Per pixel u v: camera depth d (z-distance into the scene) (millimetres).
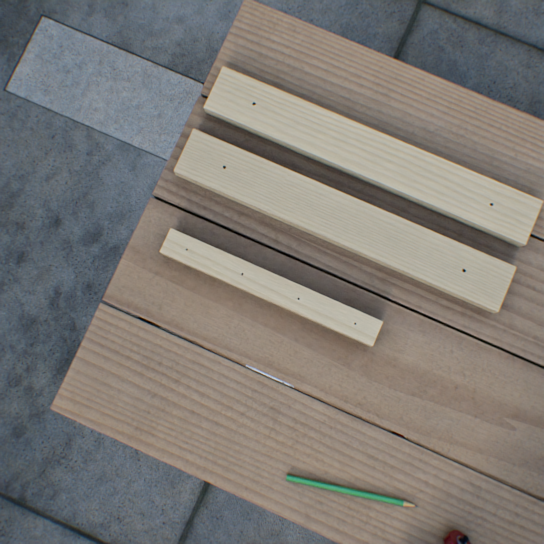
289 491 902
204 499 1640
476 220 919
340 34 1779
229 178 931
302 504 900
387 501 892
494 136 957
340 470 904
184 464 909
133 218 1728
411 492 900
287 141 936
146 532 1633
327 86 970
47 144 1755
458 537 872
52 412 1671
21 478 1653
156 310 935
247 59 977
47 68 1781
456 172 927
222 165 934
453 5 1784
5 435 1666
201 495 1646
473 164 953
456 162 953
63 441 1662
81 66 1780
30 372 1684
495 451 904
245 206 951
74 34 1791
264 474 905
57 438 1663
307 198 926
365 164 931
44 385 1680
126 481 1648
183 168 934
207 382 922
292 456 908
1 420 1671
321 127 938
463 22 1778
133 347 929
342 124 938
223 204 951
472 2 1784
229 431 913
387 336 925
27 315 1702
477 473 901
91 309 1701
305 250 942
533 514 894
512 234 915
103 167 1745
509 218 918
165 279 940
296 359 923
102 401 921
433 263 912
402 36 1776
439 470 902
